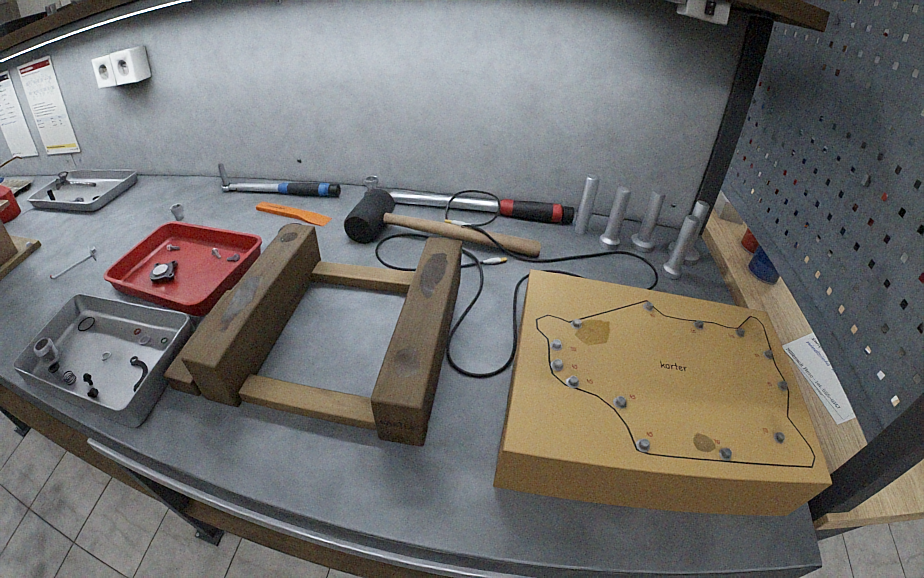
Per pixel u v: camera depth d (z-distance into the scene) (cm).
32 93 76.3
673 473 30.1
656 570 30.3
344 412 40.8
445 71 65.4
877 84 33.1
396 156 77.7
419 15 59.6
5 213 72.7
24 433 114.4
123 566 89.4
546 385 37.2
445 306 45.5
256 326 44.7
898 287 31.3
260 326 45.6
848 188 40.4
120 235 68.3
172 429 38.9
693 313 45.4
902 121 29.8
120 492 107.8
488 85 65.9
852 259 39.5
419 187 81.4
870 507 31.5
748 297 60.7
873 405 32.6
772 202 59.5
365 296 57.3
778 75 56.0
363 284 58.1
